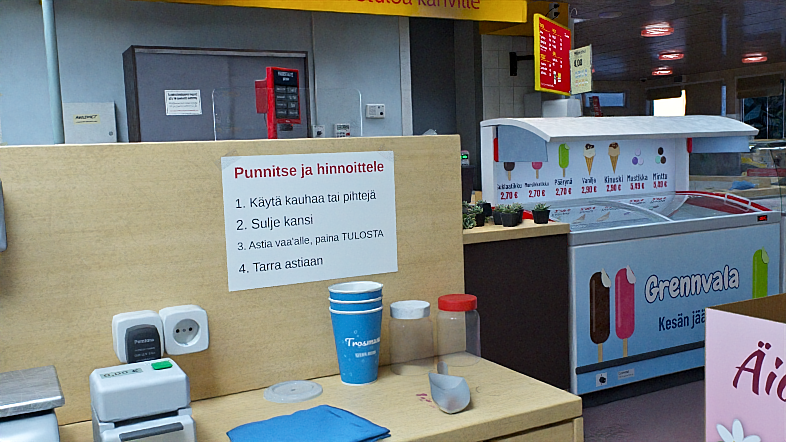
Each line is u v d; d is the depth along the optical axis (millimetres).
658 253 3709
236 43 5003
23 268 1031
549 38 5916
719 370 2186
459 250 1361
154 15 4749
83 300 1069
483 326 3244
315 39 5261
